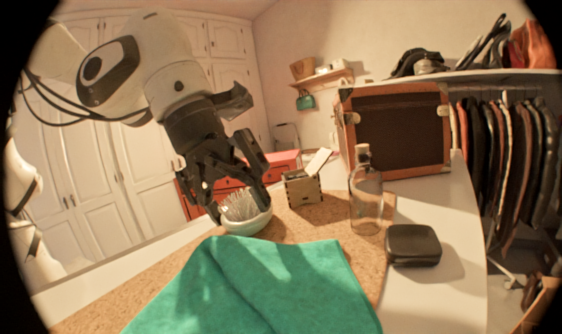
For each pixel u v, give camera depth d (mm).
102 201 1153
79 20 726
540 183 472
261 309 115
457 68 764
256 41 2177
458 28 819
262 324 114
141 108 239
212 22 1724
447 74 774
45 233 733
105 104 163
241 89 326
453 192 248
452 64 962
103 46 134
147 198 1466
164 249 239
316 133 2029
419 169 339
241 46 2053
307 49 1751
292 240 226
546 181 428
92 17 813
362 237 204
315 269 156
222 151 222
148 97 188
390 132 332
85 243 1010
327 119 1882
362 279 144
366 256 172
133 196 1367
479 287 92
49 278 219
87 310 105
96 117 185
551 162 395
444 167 326
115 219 1238
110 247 1183
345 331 97
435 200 242
